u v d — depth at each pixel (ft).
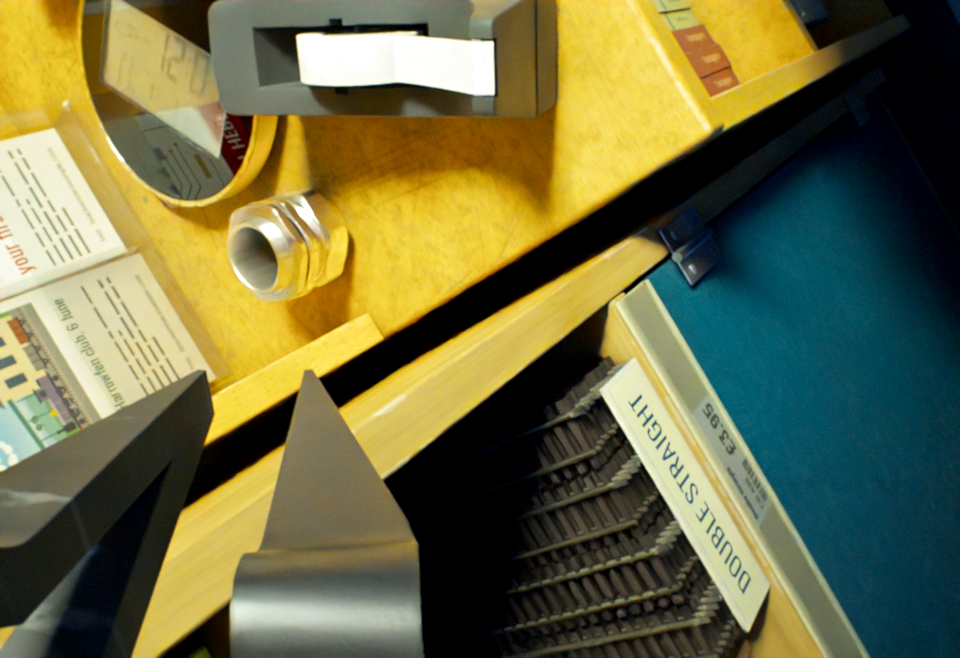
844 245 2.068
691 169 3.815
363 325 1.561
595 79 1.191
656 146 1.179
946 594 1.679
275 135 1.551
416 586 0.286
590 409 1.177
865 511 1.557
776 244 1.758
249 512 0.713
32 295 1.677
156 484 0.460
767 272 1.667
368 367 2.505
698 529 1.180
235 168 1.529
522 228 1.342
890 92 3.274
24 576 0.339
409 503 1.393
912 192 2.794
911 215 2.661
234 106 1.291
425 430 0.886
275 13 1.226
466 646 1.400
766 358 1.513
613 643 1.249
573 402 1.165
